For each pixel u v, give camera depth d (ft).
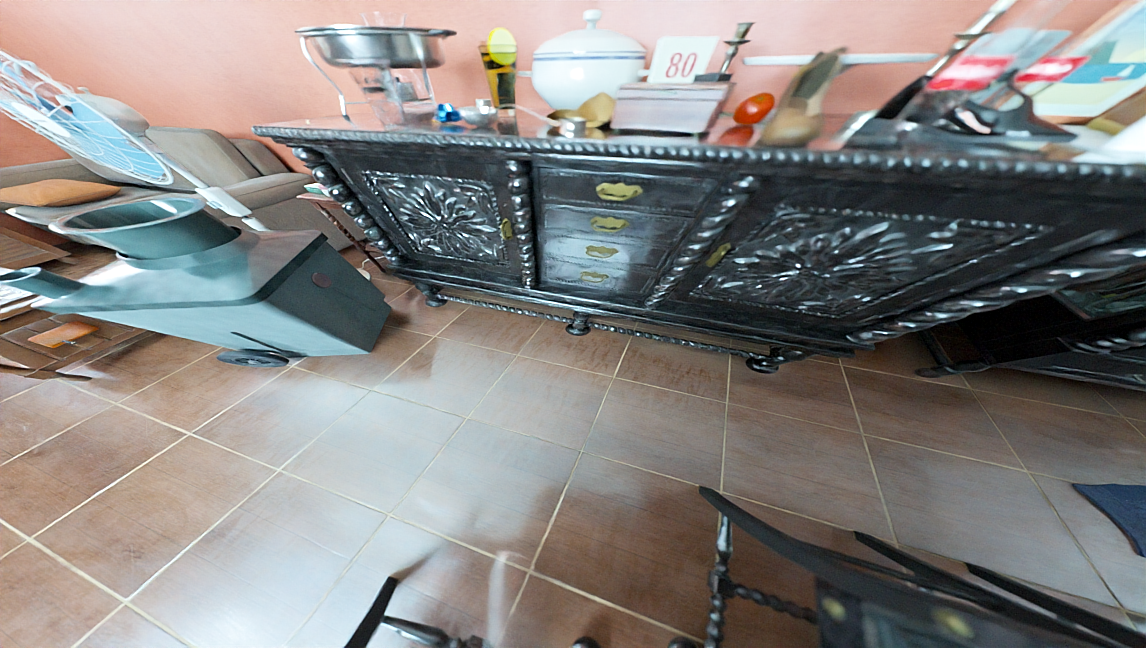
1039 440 2.879
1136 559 2.185
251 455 2.851
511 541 2.309
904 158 1.189
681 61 1.655
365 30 1.612
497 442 2.924
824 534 2.322
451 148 1.784
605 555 2.236
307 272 2.803
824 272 2.037
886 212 1.551
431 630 1.724
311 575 2.166
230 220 3.997
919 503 2.479
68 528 2.407
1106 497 2.483
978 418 3.065
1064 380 3.419
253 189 4.081
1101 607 1.995
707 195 1.739
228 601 2.064
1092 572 2.132
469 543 2.302
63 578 2.168
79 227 2.057
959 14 1.731
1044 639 0.759
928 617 0.961
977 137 1.285
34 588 2.128
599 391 3.372
